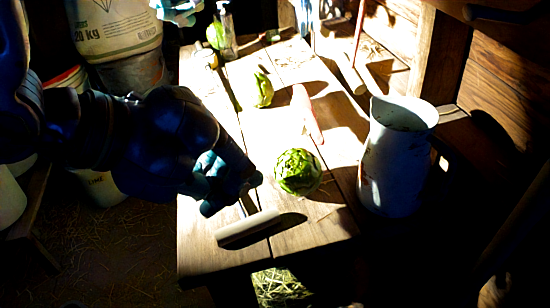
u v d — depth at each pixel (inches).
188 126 14.12
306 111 29.83
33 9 73.89
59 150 11.48
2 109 9.32
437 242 31.87
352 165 27.59
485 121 22.15
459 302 18.69
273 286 35.63
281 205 24.91
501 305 23.38
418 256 36.52
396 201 21.82
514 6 12.88
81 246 60.21
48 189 73.61
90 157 12.22
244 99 34.55
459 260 28.50
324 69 41.74
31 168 61.23
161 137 13.88
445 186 19.31
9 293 53.08
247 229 22.35
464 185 26.17
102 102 12.43
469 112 23.67
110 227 63.38
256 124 33.63
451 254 29.70
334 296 40.29
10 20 8.26
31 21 73.11
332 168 27.53
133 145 13.20
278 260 21.86
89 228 63.57
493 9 11.77
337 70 47.70
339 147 29.57
